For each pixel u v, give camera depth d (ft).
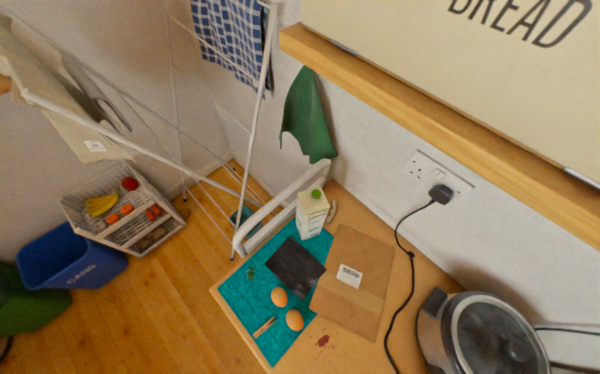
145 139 3.985
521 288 1.775
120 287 4.350
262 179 5.337
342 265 2.309
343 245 2.417
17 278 3.467
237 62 2.616
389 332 2.030
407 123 0.691
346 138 2.235
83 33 2.621
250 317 2.051
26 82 1.376
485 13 0.478
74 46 2.635
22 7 2.212
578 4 0.390
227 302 2.106
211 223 5.089
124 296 4.274
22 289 3.412
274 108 2.921
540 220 1.373
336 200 2.685
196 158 5.157
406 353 1.972
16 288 3.335
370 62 0.753
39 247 3.682
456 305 1.701
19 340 3.868
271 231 2.417
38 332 3.936
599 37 0.394
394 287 2.246
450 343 1.577
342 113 2.067
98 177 3.722
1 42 1.425
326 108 2.186
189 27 3.325
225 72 3.344
